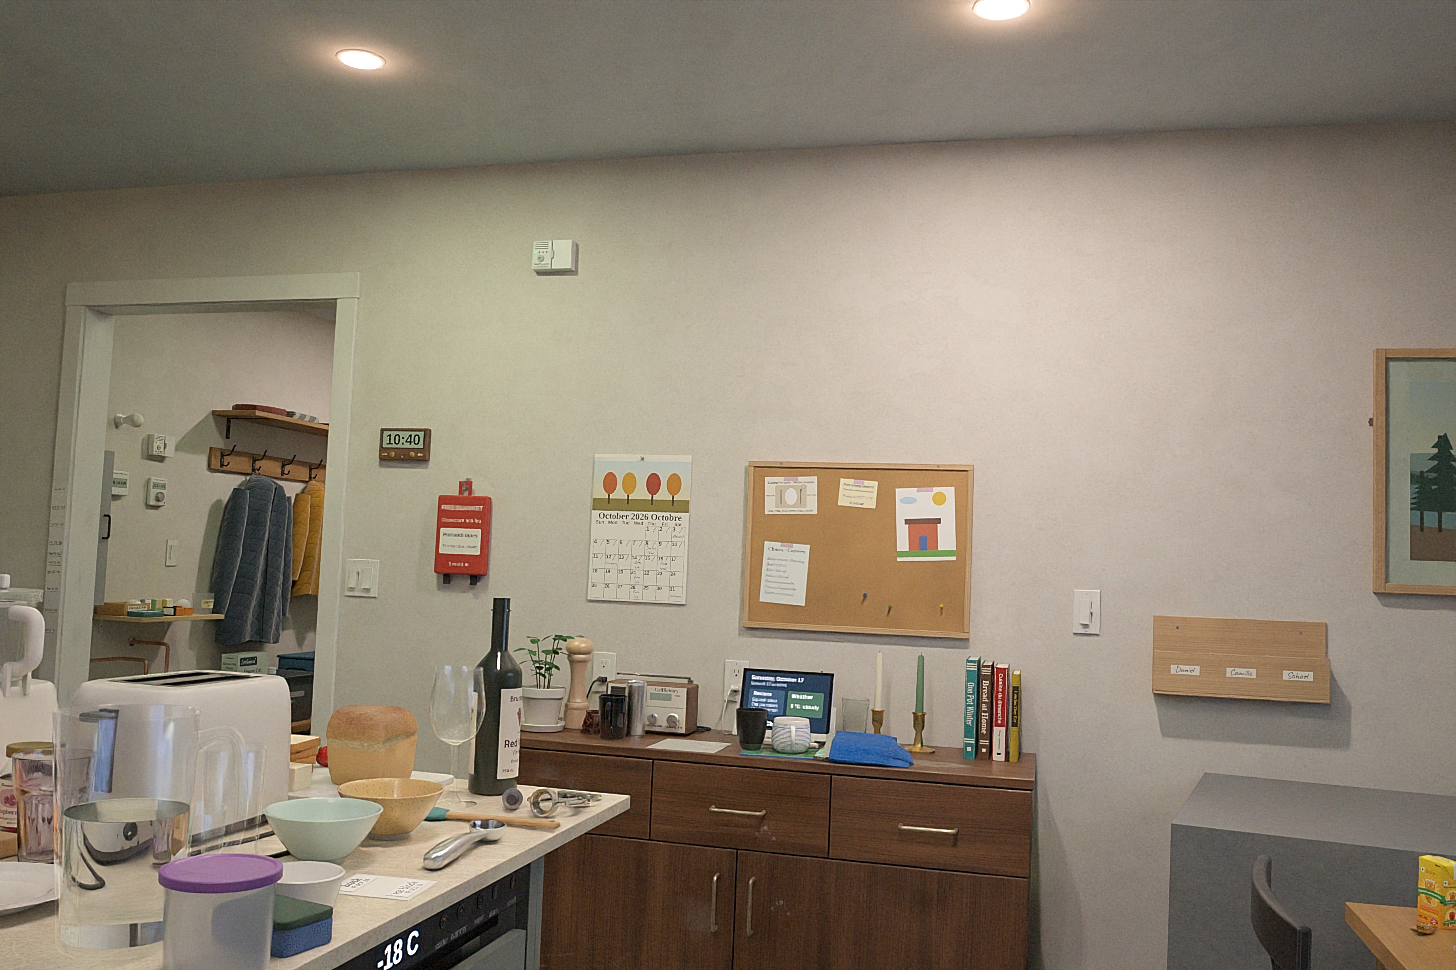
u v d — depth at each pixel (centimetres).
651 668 346.3
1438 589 292.5
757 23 267.1
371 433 375.9
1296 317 308.3
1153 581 312.6
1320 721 299.6
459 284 371.9
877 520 331.3
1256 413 309.1
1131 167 322.0
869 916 281.9
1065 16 256.9
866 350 337.1
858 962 281.7
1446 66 270.7
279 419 556.4
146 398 505.3
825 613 333.1
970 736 302.8
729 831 292.1
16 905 110.0
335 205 385.8
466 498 361.9
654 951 294.7
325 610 373.5
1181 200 318.0
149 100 326.0
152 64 301.0
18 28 281.1
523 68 296.8
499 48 285.5
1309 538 303.5
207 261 397.2
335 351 379.7
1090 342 321.4
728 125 330.5
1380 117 302.7
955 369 330.2
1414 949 175.2
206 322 540.8
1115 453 317.6
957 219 333.2
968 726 303.2
